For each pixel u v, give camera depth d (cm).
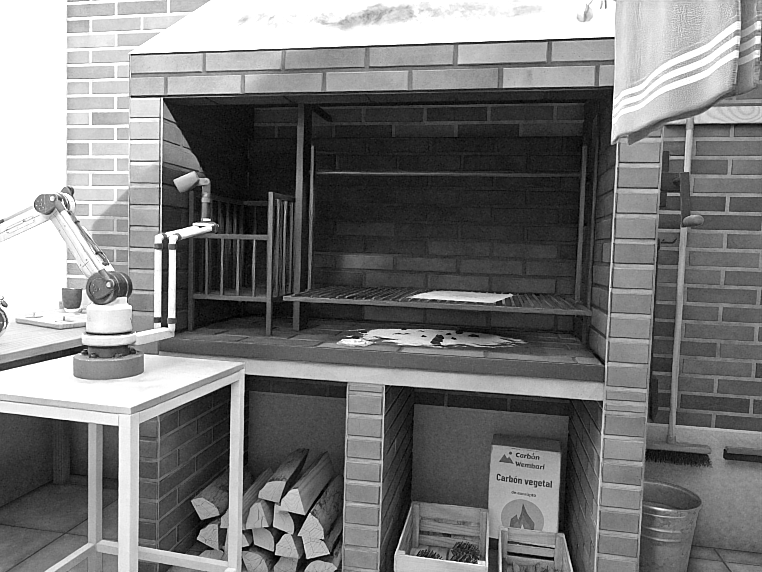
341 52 171.4
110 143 266.5
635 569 163.3
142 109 184.2
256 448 260.5
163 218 186.8
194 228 181.9
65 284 274.3
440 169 233.4
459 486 244.2
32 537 218.7
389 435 188.1
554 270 226.9
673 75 101.8
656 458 224.8
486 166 229.7
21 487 253.3
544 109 230.4
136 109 184.6
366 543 177.6
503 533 205.6
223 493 212.1
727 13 87.3
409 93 170.0
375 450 175.6
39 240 257.6
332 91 172.6
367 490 176.7
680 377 226.1
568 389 164.4
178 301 197.7
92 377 138.4
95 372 138.4
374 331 210.4
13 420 247.4
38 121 254.1
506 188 229.2
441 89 166.7
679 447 219.4
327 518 200.5
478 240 232.2
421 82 167.5
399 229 237.4
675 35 101.7
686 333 224.8
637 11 120.3
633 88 120.2
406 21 171.9
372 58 169.8
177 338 186.4
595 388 163.0
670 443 220.5
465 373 169.6
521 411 238.0
